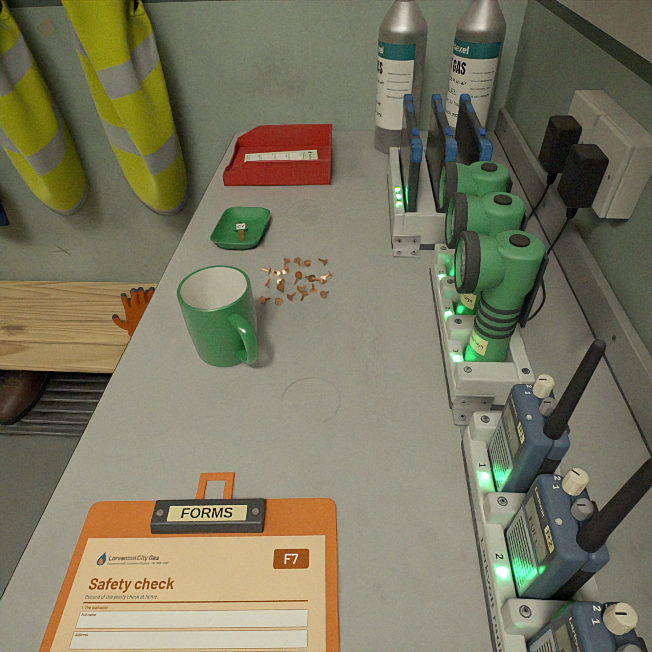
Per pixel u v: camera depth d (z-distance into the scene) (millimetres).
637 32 528
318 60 986
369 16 925
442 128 673
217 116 1080
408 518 424
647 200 505
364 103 1040
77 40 880
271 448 480
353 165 938
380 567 394
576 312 613
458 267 455
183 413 514
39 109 966
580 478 297
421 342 582
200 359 571
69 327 1282
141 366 566
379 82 893
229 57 992
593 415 497
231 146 1021
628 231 540
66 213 1157
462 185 509
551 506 302
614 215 535
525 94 894
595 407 505
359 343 583
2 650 357
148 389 540
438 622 364
